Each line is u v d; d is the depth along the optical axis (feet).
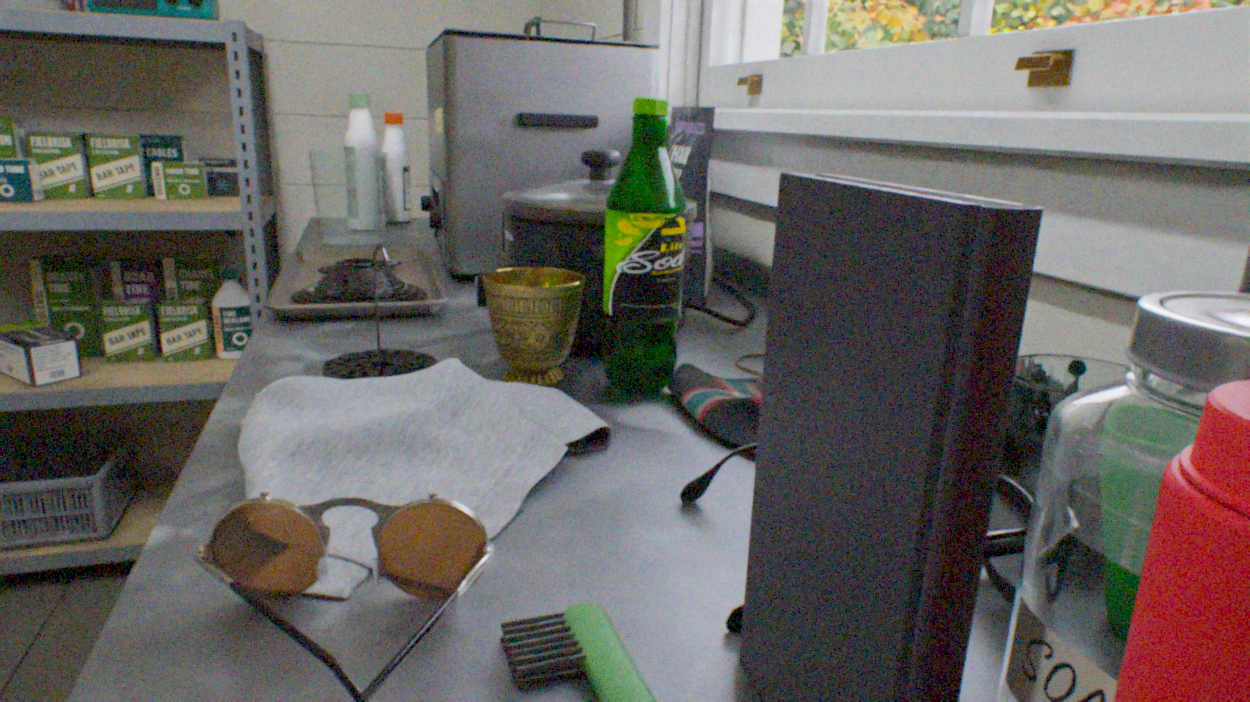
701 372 2.155
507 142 3.330
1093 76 2.027
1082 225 1.825
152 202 6.307
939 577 0.688
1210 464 0.478
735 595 1.269
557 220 2.340
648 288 2.034
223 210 6.011
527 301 2.060
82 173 6.302
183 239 7.144
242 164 5.938
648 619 1.200
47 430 7.227
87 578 6.534
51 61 6.516
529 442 1.697
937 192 0.732
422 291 3.196
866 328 0.771
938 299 0.665
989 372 0.639
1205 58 1.755
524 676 1.055
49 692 5.276
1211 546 0.461
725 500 1.584
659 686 1.060
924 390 0.688
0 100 6.484
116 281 6.713
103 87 6.667
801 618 0.924
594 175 2.560
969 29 2.466
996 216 0.606
